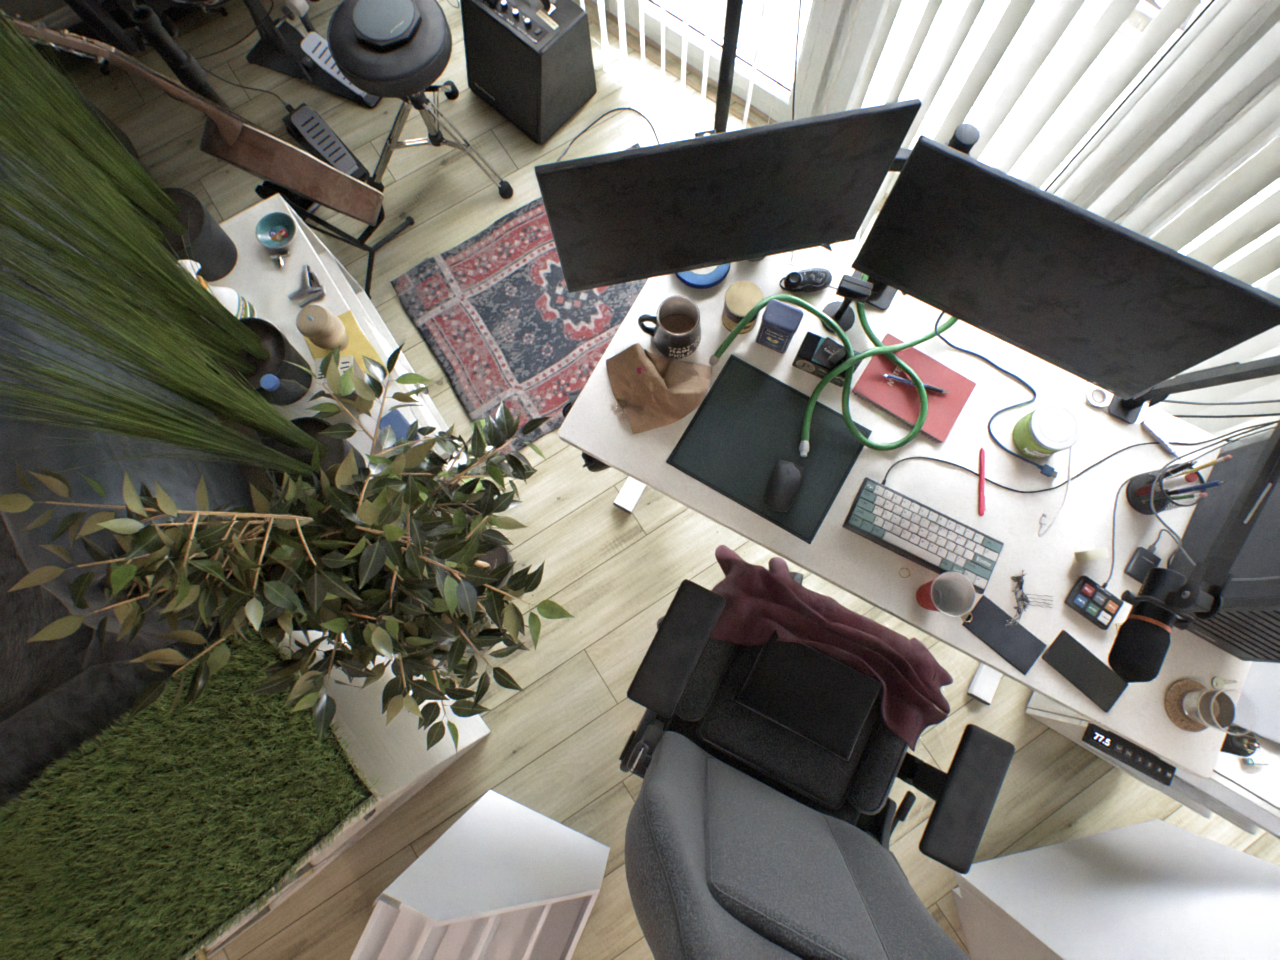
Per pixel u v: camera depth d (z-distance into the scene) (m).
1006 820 1.926
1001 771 1.272
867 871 1.215
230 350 1.410
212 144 1.685
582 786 1.938
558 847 1.743
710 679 1.500
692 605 1.330
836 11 1.841
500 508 1.159
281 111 2.366
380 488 1.070
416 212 2.292
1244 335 0.916
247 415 1.100
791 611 1.517
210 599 0.967
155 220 1.481
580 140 2.349
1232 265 1.565
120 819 1.181
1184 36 1.399
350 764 1.203
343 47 1.811
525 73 2.131
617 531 2.083
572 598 2.042
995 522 1.308
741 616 1.516
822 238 1.192
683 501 1.313
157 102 2.371
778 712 1.431
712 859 0.976
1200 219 1.480
